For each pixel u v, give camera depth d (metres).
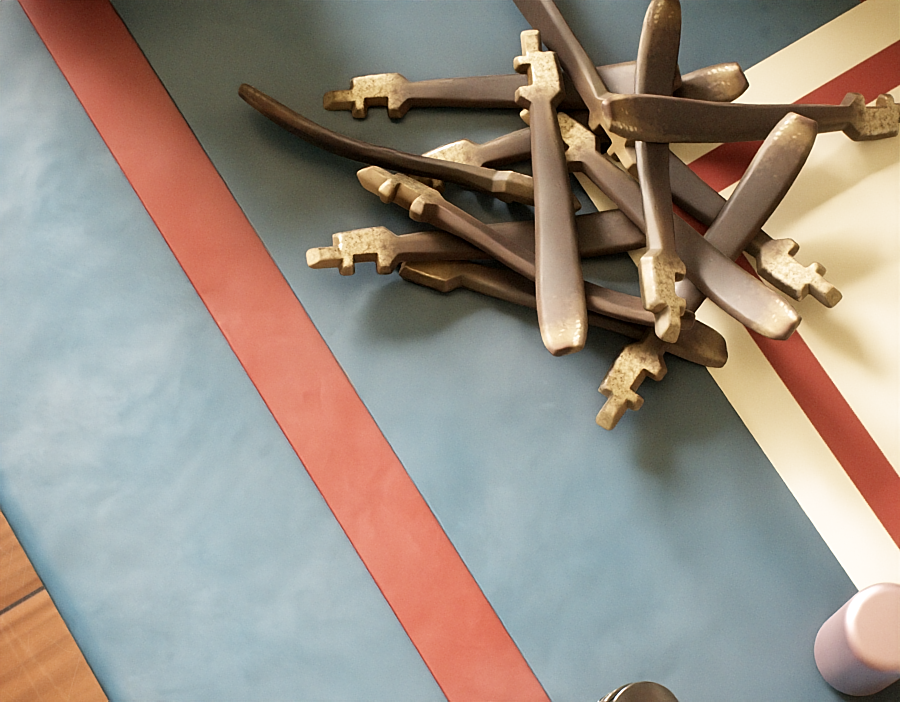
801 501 0.416
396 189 0.424
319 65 0.446
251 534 0.418
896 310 0.428
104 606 0.414
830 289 0.417
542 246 0.417
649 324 0.411
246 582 0.415
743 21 0.448
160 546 0.417
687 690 0.406
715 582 0.412
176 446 0.423
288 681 0.409
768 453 0.419
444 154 0.436
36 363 0.429
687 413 0.422
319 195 0.437
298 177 0.438
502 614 0.410
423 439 0.421
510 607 0.411
